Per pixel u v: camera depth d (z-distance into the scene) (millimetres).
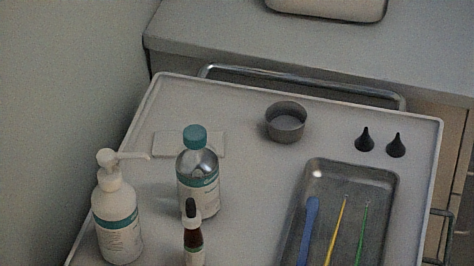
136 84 1586
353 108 1438
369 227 1287
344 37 1543
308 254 1259
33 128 1233
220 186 1345
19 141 1200
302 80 1488
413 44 1527
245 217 1305
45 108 1256
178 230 1292
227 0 1616
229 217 1306
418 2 1601
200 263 1235
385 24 1563
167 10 1601
